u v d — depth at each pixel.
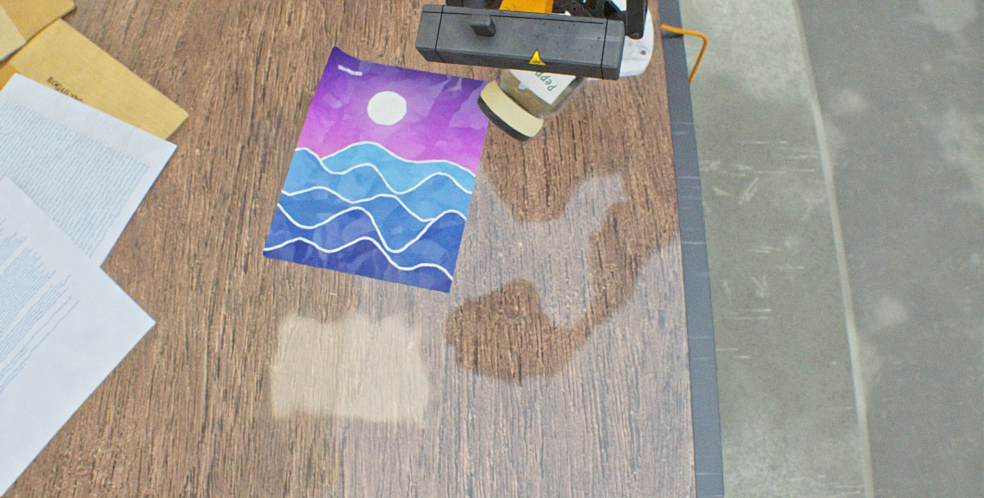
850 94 5.576
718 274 1.668
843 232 5.108
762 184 1.760
